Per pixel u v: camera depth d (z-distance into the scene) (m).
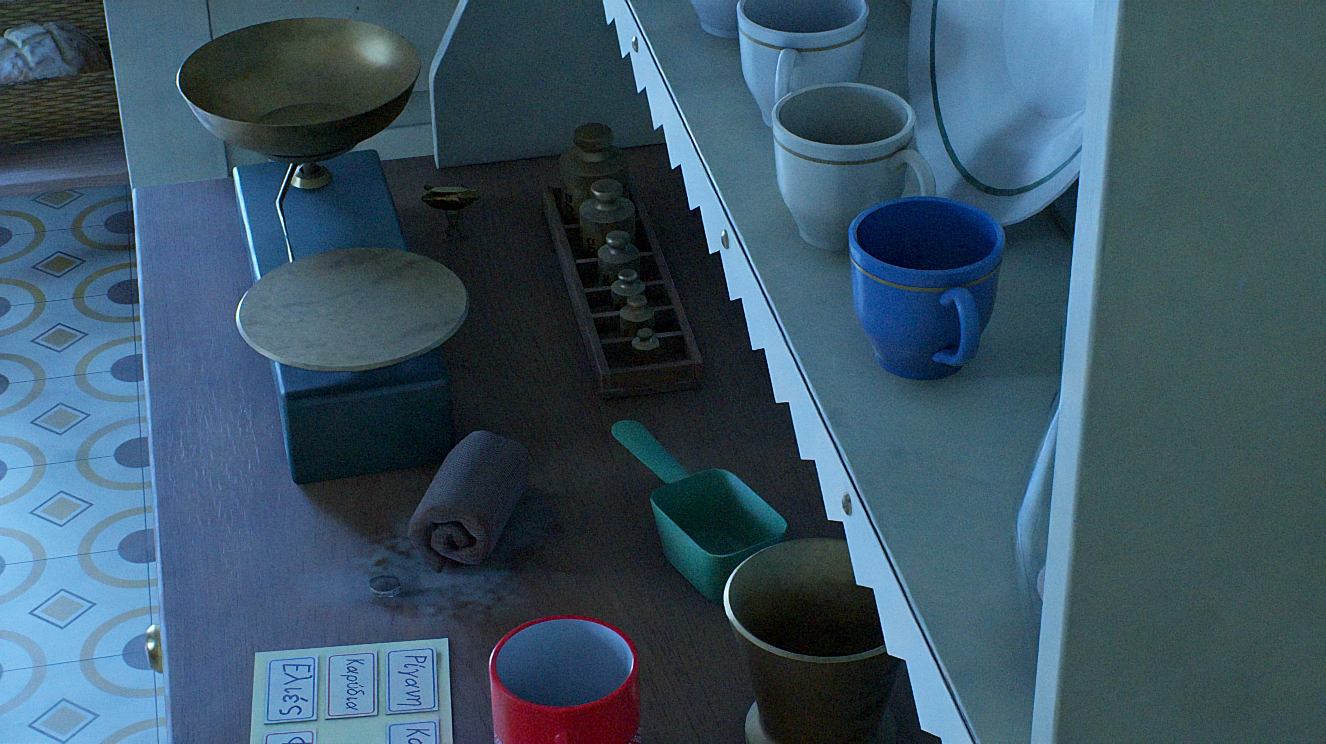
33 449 3.189
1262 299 0.636
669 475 1.565
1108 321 0.629
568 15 1.948
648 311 1.749
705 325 1.794
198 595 1.542
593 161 1.872
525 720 1.313
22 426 3.233
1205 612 0.690
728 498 1.571
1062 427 0.661
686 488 1.563
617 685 1.377
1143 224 0.616
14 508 3.083
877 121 1.067
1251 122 0.606
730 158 1.129
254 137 1.752
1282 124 0.608
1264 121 0.607
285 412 1.617
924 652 0.843
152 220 1.936
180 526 1.602
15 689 2.794
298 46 1.885
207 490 1.634
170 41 2.119
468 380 1.739
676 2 1.270
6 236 3.649
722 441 1.671
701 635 1.500
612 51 1.972
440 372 1.636
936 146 1.113
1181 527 0.671
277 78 1.877
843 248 1.057
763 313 1.033
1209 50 0.593
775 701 1.366
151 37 2.113
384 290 1.648
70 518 3.063
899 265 0.994
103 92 3.459
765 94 1.133
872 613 1.410
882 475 0.921
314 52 1.887
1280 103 0.605
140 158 2.170
